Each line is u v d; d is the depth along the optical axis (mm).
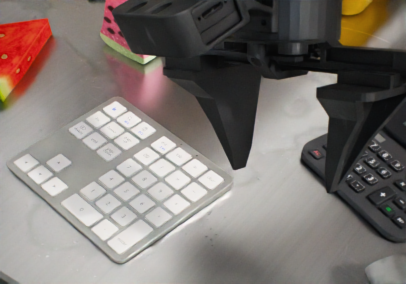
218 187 526
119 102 583
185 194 521
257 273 489
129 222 506
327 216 522
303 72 373
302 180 545
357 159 364
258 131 578
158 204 517
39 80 613
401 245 507
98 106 580
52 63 628
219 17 292
